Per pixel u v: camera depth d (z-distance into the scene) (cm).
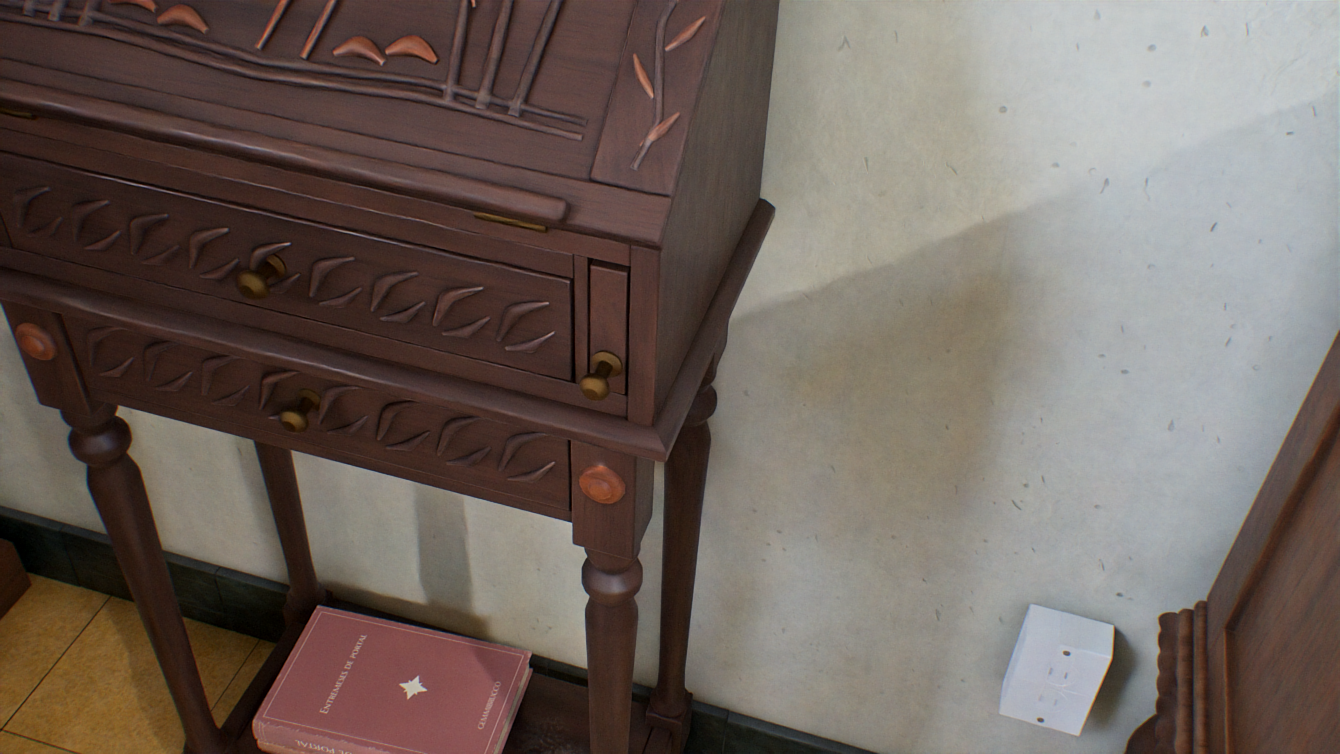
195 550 146.9
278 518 126.0
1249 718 86.9
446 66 67.5
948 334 97.1
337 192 69.9
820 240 95.2
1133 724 118.3
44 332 86.1
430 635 128.5
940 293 95.0
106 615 154.0
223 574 146.5
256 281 72.5
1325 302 86.4
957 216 90.5
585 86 66.1
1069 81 82.0
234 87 69.3
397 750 118.9
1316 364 89.5
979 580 112.6
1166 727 95.5
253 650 151.0
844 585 118.2
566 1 67.1
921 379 100.5
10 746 140.9
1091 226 87.9
